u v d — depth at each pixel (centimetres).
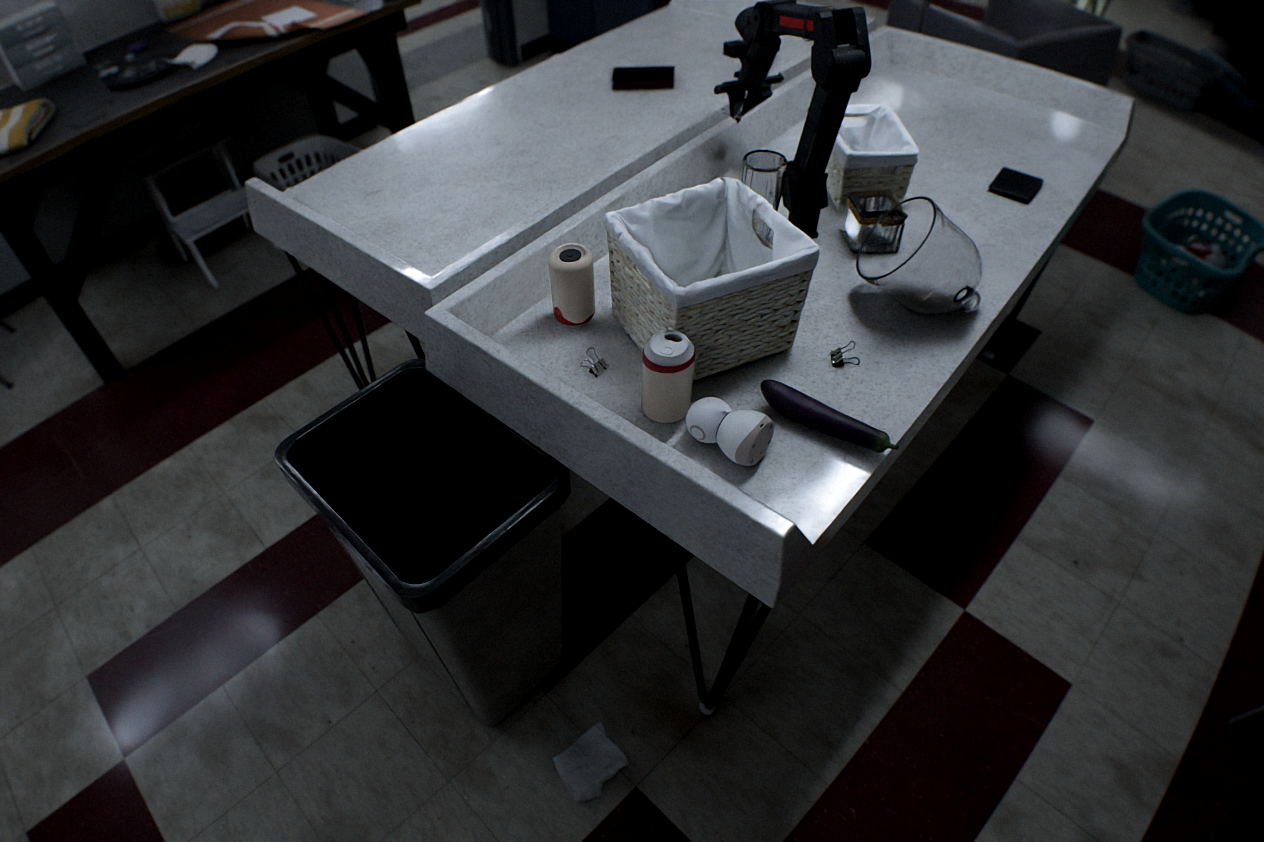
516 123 191.2
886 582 182.3
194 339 282.6
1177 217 251.1
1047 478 196.9
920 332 122.1
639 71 199.2
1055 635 166.6
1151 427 204.1
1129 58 350.5
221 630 193.7
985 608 174.0
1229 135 321.6
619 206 146.5
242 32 244.2
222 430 246.0
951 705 159.5
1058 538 184.0
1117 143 160.3
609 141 178.9
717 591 186.1
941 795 147.0
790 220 141.7
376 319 277.8
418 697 175.7
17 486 239.3
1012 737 152.6
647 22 234.7
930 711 159.3
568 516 206.7
